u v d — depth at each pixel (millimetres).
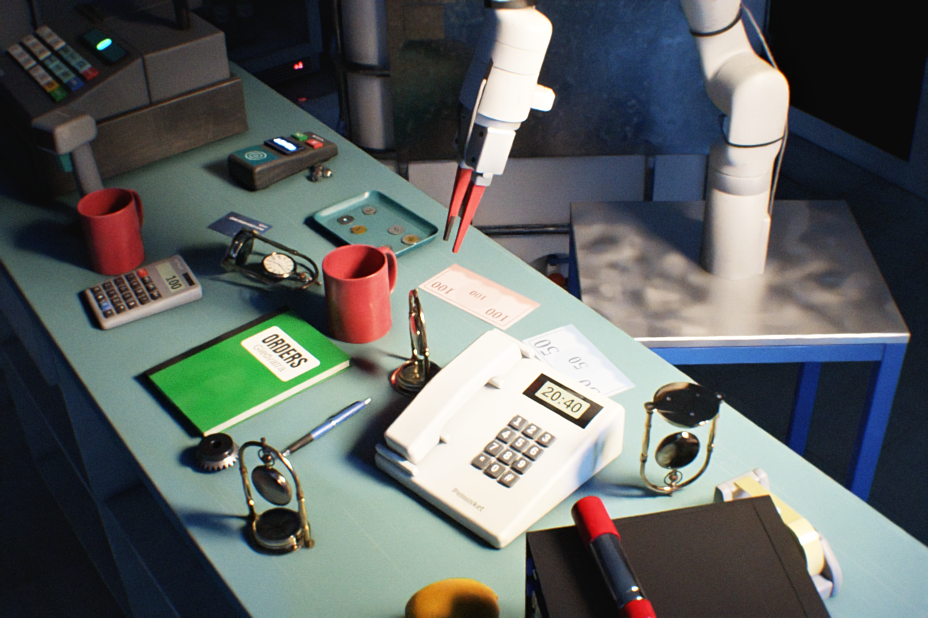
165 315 1533
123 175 1857
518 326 1491
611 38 2482
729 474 1259
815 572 1093
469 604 1034
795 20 3650
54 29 1951
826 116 3699
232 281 1594
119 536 1914
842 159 3704
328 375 1416
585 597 933
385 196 1739
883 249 3262
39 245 1690
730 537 980
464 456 1247
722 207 1644
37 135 1605
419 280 1582
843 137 3662
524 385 1293
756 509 1006
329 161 1866
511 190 2743
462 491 1217
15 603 2275
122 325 1517
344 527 1213
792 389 2769
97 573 2345
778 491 1234
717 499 1171
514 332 1481
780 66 3783
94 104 1766
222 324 1513
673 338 1594
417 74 2528
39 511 2495
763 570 948
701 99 2568
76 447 2043
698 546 973
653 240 1797
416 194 1771
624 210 1872
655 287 1694
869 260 1738
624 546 977
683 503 1226
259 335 1467
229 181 1825
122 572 1955
